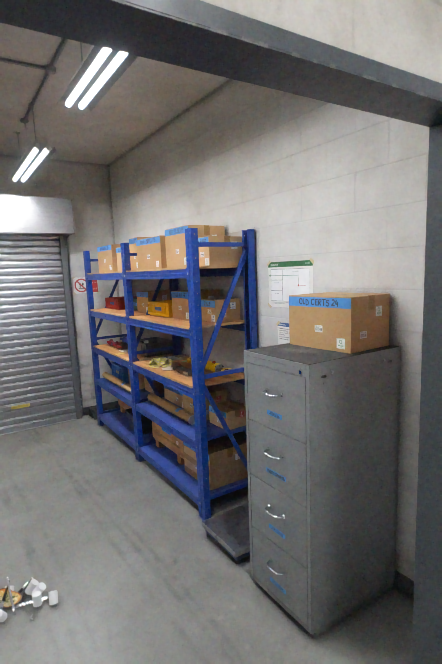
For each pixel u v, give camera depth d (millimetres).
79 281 5212
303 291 2664
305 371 1827
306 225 2579
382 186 2116
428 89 978
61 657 1981
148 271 3335
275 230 2818
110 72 2019
